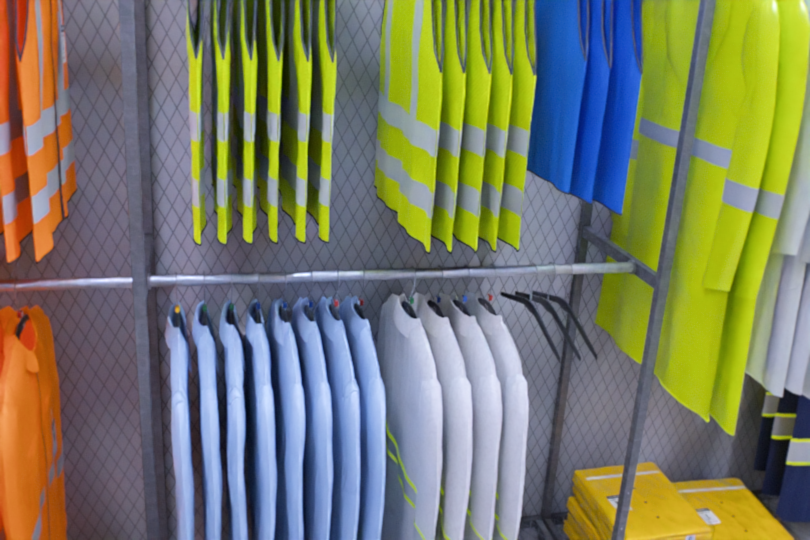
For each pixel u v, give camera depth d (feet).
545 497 8.629
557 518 8.744
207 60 6.544
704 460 9.158
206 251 6.958
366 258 7.418
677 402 8.677
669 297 6.761
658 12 6.700
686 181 6.148
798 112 5.570
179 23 6.404
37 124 4.764
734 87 5.794
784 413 8.370
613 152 5.771
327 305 6.462
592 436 8.675
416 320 6.223
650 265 6.965
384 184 6.438
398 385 6.620
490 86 5.437
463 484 5.948
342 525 6.013
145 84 6.354
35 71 4.705
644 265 6.706
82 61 6.240
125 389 7.296
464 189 5.564
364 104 6.954
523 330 7.943
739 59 5.745
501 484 6.275
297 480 5.631
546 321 8.074
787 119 5.642
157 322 7.013
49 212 5.309
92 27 6.266
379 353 7.356
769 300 6.336
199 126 4.866
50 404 6.442
